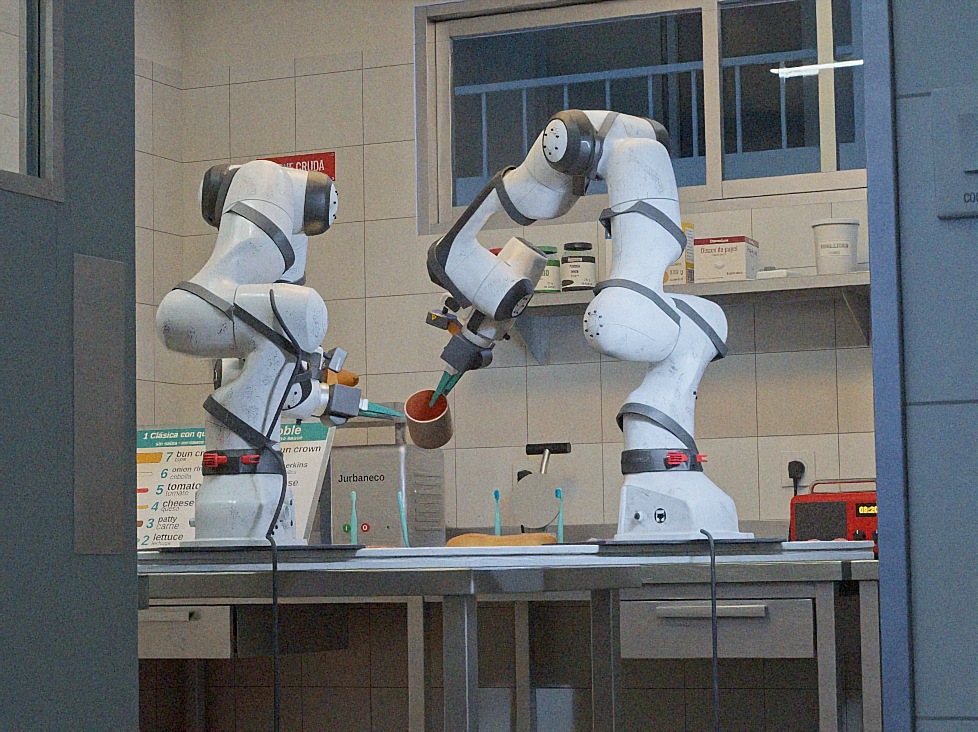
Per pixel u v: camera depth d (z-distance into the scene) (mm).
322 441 4400
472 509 6067
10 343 2299
